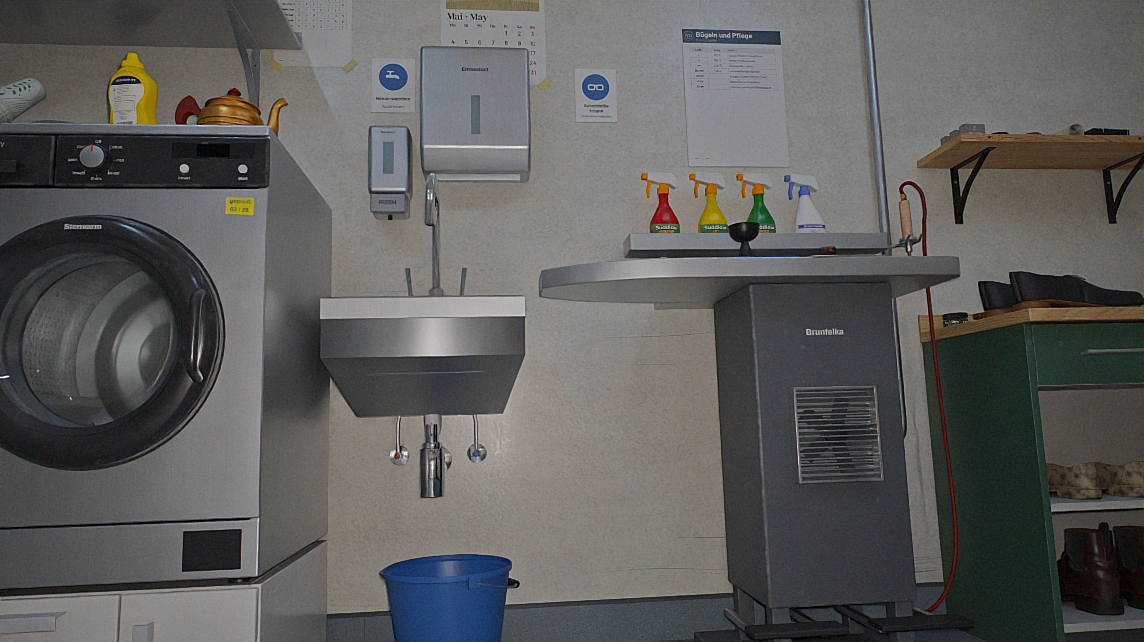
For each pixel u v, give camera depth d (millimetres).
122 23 1956
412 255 2075
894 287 1856
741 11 2273
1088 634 1725
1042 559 1709
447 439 2017
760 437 1693
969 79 2318
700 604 2021
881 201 2190
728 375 1904
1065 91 2345
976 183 2273
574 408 2062
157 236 1373
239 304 1407
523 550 1998
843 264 1692
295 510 1603
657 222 2065
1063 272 2261
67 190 1404
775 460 1688
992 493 1878
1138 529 1795
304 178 1722
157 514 1344
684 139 2199
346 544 1956
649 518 2042
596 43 2213
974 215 2258
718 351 1986
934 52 2318
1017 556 1791
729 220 2179
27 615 1286
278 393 1491
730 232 1804
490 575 1656
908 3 2333
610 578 2010
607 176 2161
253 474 1369
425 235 2086
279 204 1517
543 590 1989
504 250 2102
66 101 2038
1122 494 1811
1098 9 2397
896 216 2232
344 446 1988
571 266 1702
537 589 1988
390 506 1979
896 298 2197
